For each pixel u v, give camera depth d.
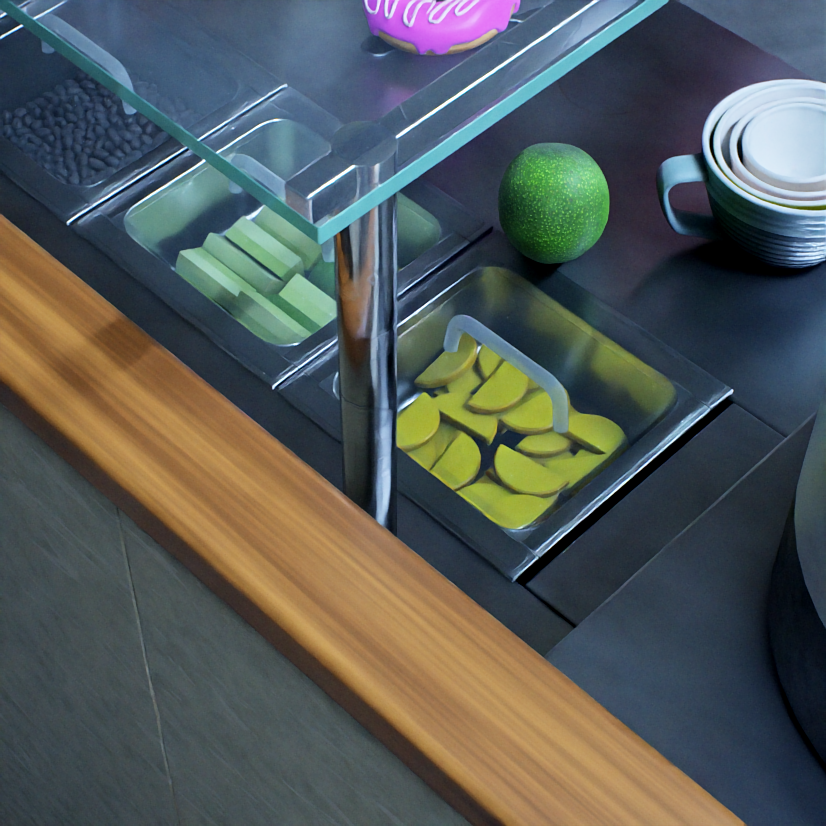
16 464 0.714
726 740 0.739
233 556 0.596
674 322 1.047
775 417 1.002
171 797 0.832
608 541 0.948
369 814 0.642
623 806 0.539
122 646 0.751
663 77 1.184
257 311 1.089
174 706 0.745
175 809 0.840
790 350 1.034
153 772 0.830
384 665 0.570
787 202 1.007
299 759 0.664
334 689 0.579
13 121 1.231
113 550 0.686
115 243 1.082
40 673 0.881
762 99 1.066
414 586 0.589
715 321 1.048
